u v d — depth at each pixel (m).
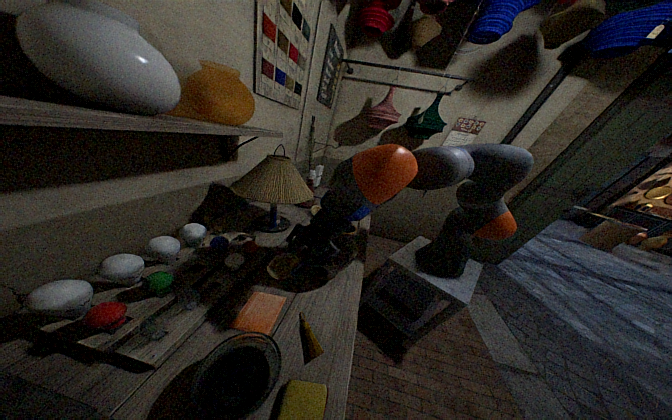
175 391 0.269
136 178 0.423
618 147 1.346
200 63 0.454
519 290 1.760
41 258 0.333
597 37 0.938
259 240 0.639
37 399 0.203
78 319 0.309
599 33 0.921
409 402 0.838
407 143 1.641
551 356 1.177
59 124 0.195
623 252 3.372
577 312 1.617
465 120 1.456
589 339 1.362
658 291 2.231
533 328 1.363
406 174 0.329
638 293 2.110
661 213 4.501
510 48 1.208
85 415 0.199
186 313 0.352
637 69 1.147
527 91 1.300
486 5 0.886
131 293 0.365
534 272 2.127
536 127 1.395
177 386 0.274
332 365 0.334
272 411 0.267
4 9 0.224
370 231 2.252
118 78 0.236
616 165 1.404
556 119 1.352
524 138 1.446
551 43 0.917
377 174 0.312
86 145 0.330
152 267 0.430
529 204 1.682
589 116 1.308
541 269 2.220
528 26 1.143
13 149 0.266
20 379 0.214
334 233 0.340
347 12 1.104
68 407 0.202
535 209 1.696
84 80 0.227
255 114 0.707
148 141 0.416
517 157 0.444
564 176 1.510
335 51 1.135
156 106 0.287
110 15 0.225
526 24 1.141
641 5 0.656
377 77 1.435
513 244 1.930
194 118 0.480
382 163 0.309
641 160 4.324
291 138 1.066
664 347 1.418
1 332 0.295
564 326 1.438
